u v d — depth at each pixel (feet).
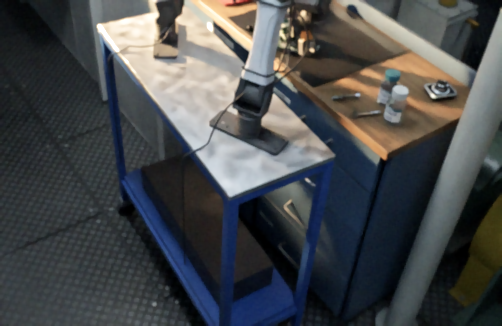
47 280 7.064
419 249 5.790
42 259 7.280
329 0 5.043
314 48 5.417
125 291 7.014
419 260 5.856
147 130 8.745
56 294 6.931
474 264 6.907
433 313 7.037
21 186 8.145
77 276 7.129
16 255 7.302
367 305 6.744
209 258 6.122
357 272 6.032
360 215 5.506
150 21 6.130
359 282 6.179
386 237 5.892
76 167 8.474
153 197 6.974
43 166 8.451
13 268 7.160
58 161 8.542
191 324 6.746
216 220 6.503
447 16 8.914
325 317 6.913
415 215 6.000
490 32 11.934
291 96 5.734
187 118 5.020
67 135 8.961
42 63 10.279
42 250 7.379
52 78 9.981
